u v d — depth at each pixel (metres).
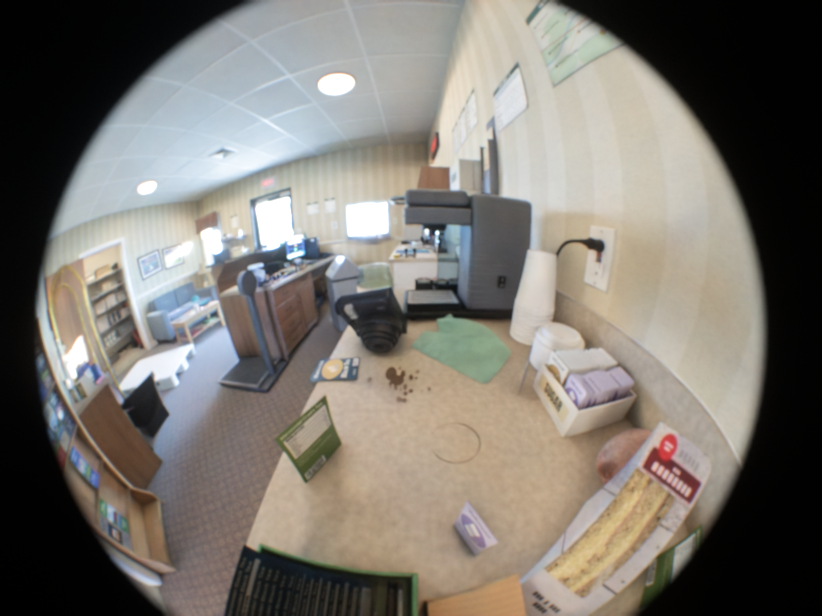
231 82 0.518
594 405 0.201
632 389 0.200
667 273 0.138
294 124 1.617
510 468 0.190
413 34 0.473
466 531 0.123
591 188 0.253
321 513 0.155
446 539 0.133
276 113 1.263
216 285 1.658
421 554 0.122
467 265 0.493
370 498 0.174
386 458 0.217
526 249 0.444
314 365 1.963
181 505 0.576
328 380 0.342
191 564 0.288
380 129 2.161
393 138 2.503
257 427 1.263
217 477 0.847
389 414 0.277
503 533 0.129
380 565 0.113
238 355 2.012
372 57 0.726
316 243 3.012
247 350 1.974
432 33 0.451
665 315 0.150
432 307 0.525
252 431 1.225
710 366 0.067
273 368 1.744
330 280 2.314
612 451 0.132
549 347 0.309
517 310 0.421
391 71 0.934
